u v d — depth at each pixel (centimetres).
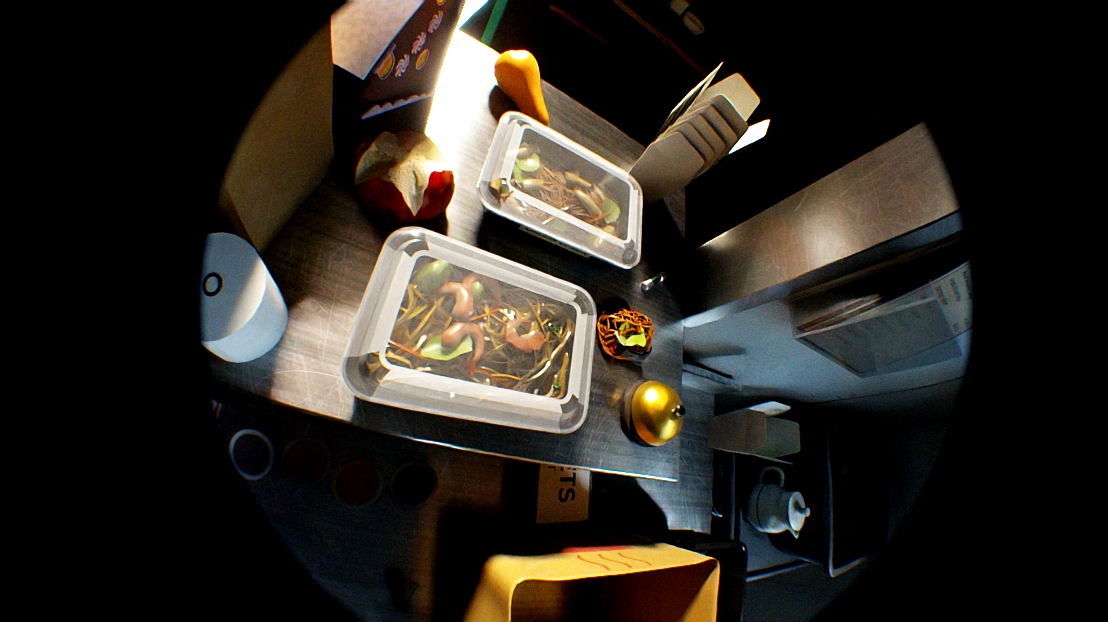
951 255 29.3
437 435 30.9
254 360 24.5
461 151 41.5
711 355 69.6
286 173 25.0
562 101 54.9
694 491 72.5
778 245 43.7
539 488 48.0
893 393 76.2
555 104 53.7
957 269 29.1
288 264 28.0
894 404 86.1
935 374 62.3
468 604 34.6
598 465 38.7
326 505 39.2
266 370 24.9
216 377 22.2
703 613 38.2
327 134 27.8
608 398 42.2
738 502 80.8
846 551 85.3
